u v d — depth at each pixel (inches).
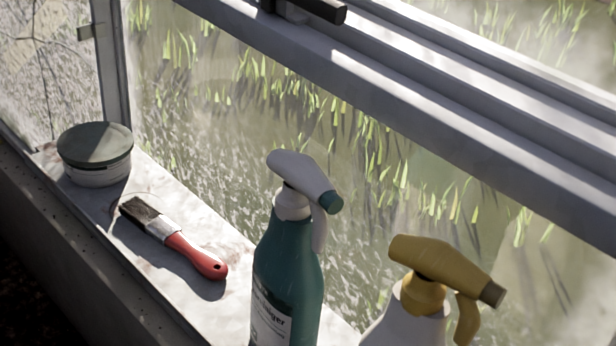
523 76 20.97
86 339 57.76
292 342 25.65
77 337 58.49
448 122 19.80
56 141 39.41
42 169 36.27
